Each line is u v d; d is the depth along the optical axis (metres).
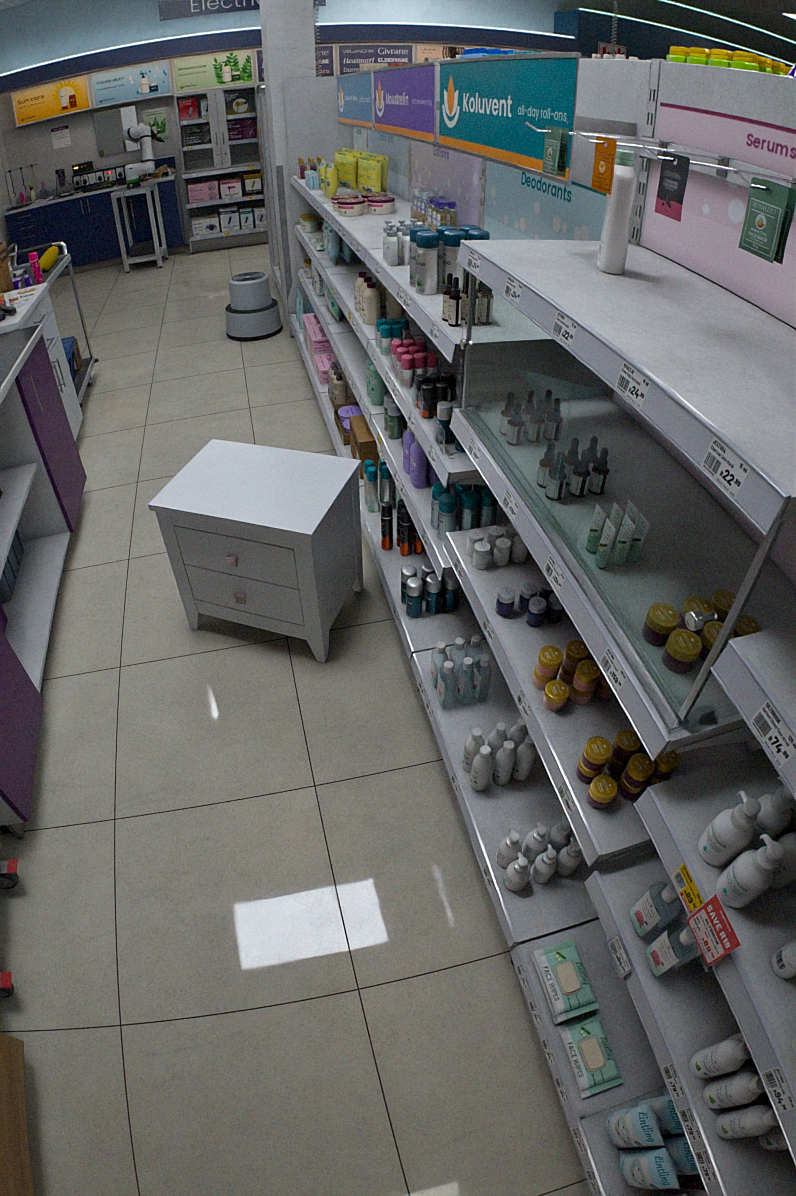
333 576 2.051
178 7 4.872
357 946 1.477
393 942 1.483
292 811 1.757
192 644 2.219
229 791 1.802
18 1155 0.933
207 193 6.022
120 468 3.085
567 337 0.814
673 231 1.046
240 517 1.811
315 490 1.897
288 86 3.064
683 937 0.803
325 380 3.234
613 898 0.993
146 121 5.677
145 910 1.534
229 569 1.978
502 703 1.781
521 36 5.352
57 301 5.473
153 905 1.546
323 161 2.643
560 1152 1.089
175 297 5.163
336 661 2.154
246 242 6.434
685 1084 0.754
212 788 1.809
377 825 1.723
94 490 2.951
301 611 2.001
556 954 1.229
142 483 2.973
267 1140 1.131
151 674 2.122
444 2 5.387
